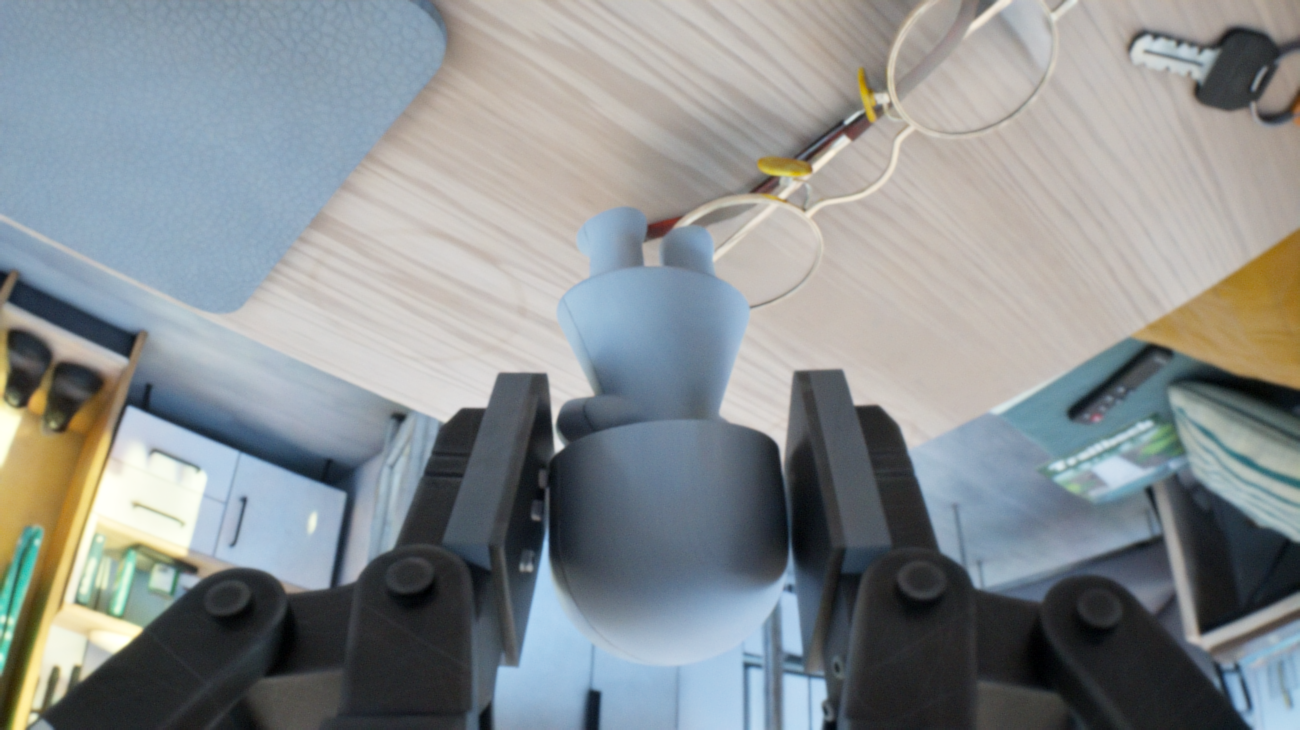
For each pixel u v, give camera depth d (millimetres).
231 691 72
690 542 96
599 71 173
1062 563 2523
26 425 1971
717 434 104
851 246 205
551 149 192
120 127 193
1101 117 161
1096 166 172
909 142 176
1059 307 214
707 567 95
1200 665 1371
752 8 157
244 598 79
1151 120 158
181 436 1915
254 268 230
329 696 79
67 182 211
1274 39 131
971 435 1813
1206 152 161
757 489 101
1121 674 53
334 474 2258
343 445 2109
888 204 192
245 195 208
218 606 78
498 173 200
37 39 173
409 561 82
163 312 1730
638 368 118
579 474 108
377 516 1768
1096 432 917
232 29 168
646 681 1969
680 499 99
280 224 215
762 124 179
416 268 230
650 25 163
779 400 265
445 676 70
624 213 134
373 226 219
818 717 2228
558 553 106
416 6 160
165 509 1799
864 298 220
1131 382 793
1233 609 1181
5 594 1339
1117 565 1679
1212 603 1033
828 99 171
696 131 183
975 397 254
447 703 67
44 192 215
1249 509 791
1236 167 162
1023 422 910
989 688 62
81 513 1507
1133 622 57
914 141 176
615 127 185
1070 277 203
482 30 169
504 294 235
